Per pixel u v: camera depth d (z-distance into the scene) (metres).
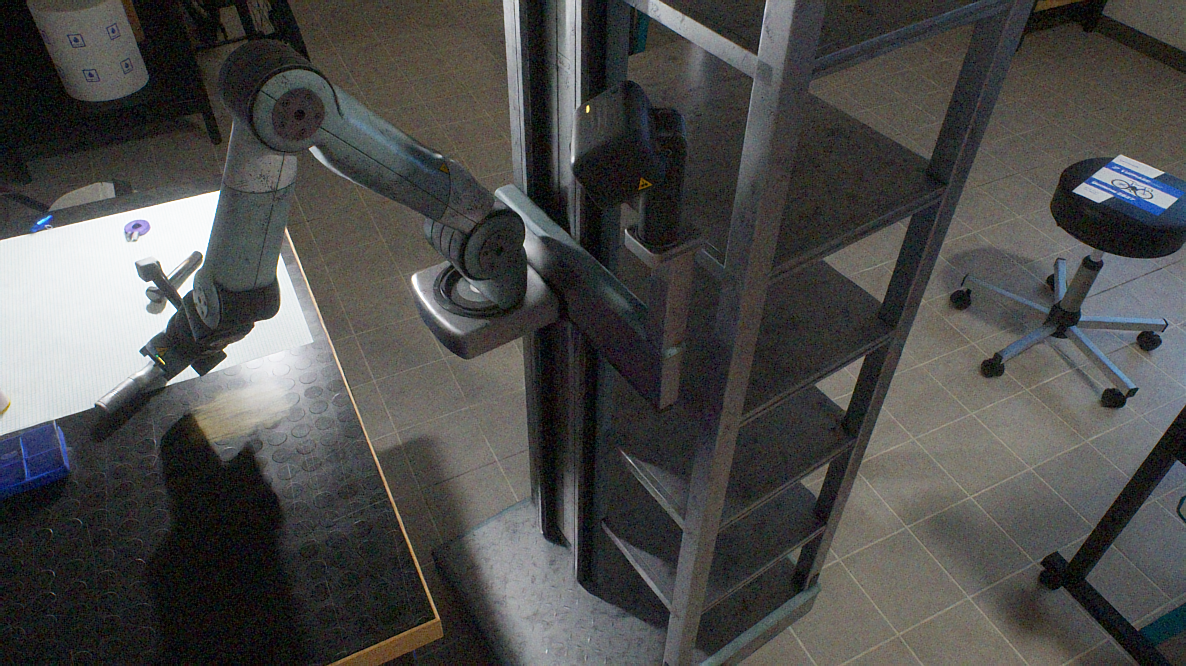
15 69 3.302
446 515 2.124
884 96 3.709
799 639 1.910
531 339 1.501
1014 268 2.873
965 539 2.106
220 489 1.089
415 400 2.395
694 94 1.294
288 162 0.901
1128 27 4.067
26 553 1.019
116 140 3.328
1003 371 2.478
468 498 2.162
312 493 1.087
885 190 1.119
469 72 3.793
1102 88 3.793
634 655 1.727
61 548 1.024
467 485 2.190
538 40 1.134
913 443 2.321
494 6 4.298
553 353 1.533
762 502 1.403
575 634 1.757
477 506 2.145
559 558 1.883
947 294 2.770
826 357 1.261
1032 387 2.480
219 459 1.123
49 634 0.948
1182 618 1.891
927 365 2.536
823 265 1.418
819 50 0.833
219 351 1.128
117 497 1.077
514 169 1.375
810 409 1.532
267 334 1.292
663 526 1.653
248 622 0.961
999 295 2.622
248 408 1.186
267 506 1.072
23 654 0.931
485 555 1.885
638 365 1.131
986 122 1.086
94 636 0.947
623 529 1.646
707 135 1.210
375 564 1.016
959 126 1.083
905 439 2.330
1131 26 4.063
